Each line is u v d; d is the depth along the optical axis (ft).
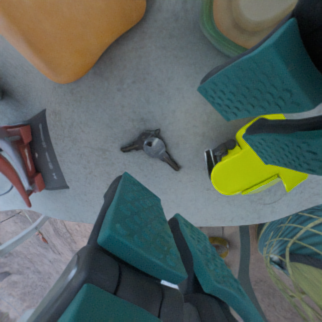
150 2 0.416
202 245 0.207
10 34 0.346
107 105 0.598
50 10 0.332
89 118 0.637
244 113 0.200
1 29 0.349
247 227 2.221
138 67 0.520
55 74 0.381
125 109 0.588
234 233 2.849
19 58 0.603
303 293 2.737
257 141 0.235
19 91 0.674
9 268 9.307
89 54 0.405
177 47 0.468
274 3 0.223
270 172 0.350
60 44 0.341
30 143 0.751
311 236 2.449
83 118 0.644
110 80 0.558
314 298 2.458
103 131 0.645
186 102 0.529
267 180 0.354
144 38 0.474
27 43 0.341
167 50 0.479
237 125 0.519
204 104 0.519
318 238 2.435
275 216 0.610
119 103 0.584
